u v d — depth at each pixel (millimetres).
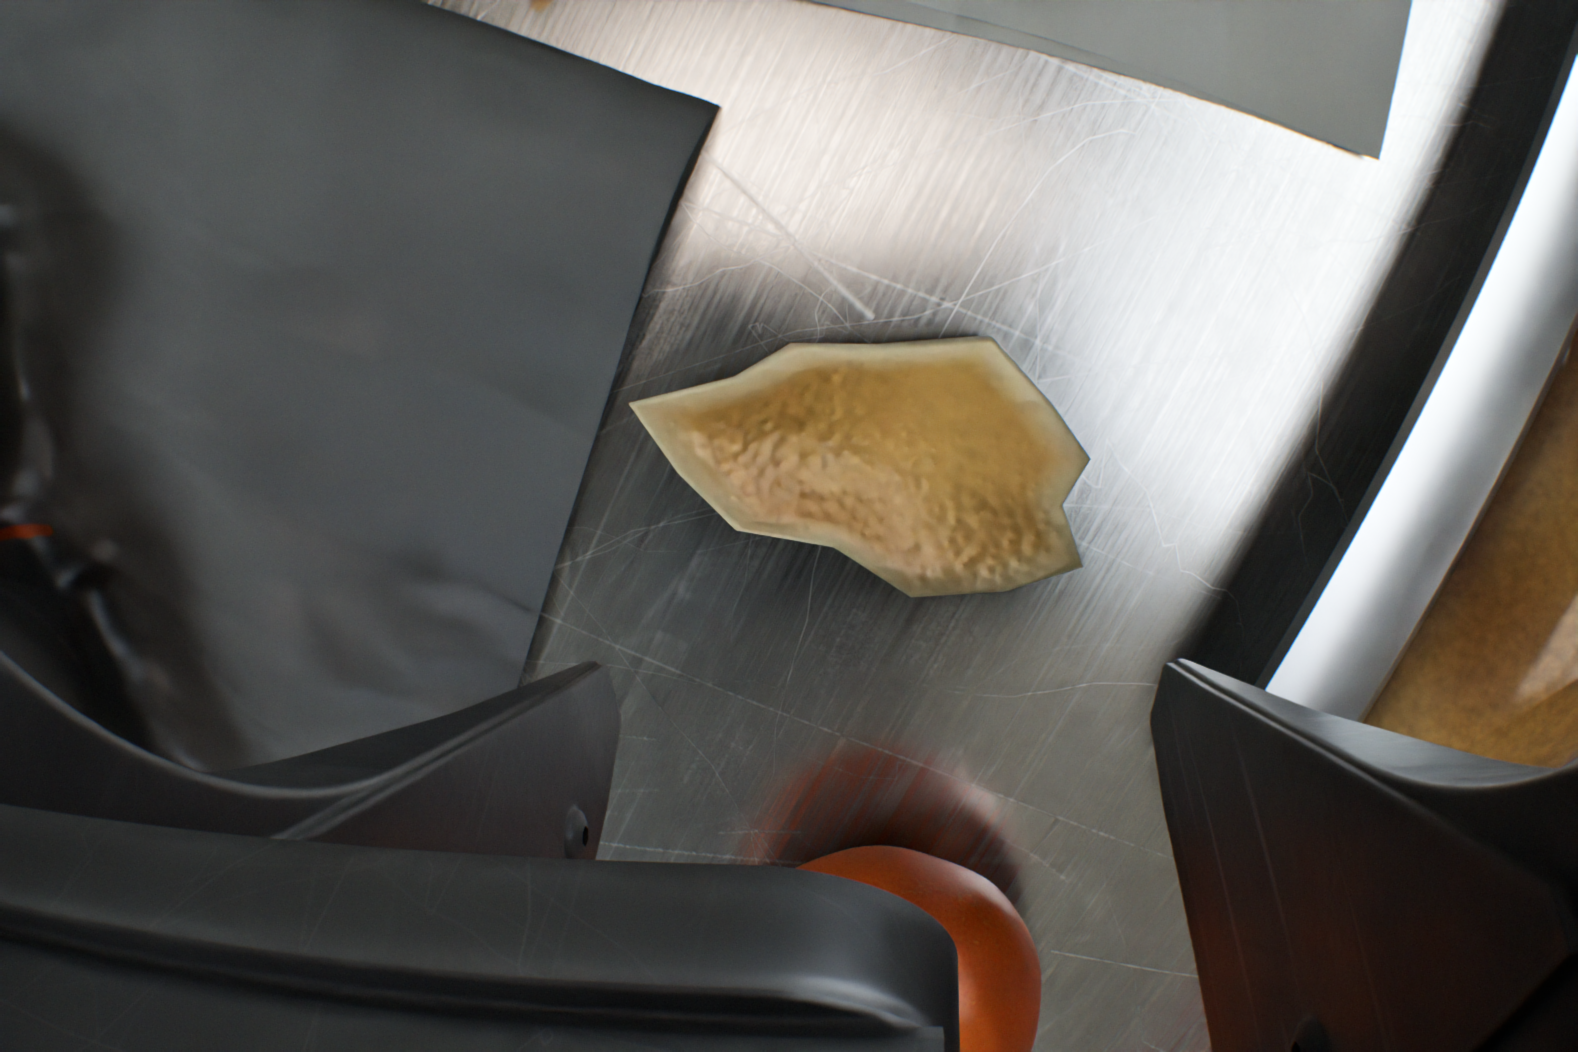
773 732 195
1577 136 138
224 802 64
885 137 167
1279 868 101
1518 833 61
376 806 82
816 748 196
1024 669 190
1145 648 187
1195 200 167
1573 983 53
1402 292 168
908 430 176
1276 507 179
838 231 172
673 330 177
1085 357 175
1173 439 177
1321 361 172
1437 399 151
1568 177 140
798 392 168
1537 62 155
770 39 164
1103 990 207
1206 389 175
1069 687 190
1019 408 173
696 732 196
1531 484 158
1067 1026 210
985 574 179
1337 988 86
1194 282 170
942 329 175
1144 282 171
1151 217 168
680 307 176
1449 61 157
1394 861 77
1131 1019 209
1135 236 169
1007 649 189
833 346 165
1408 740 92
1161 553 183
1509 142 159
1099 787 195
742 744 196
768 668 192
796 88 166
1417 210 164
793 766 197
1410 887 74
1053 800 196
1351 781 85
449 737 101
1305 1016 92
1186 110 163
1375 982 78
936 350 168
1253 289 170
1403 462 154
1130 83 162
